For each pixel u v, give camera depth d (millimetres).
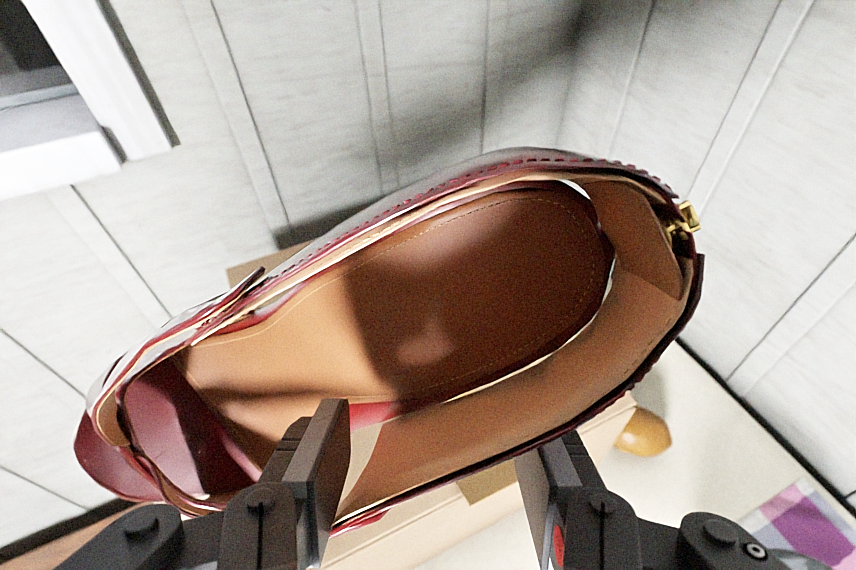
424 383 146
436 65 521
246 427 203
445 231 127
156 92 420
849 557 417
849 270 384
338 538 313
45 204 443
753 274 470
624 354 96
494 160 87
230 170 500
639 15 480
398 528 320
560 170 80
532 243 122
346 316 151
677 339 602
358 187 588
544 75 596
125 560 72
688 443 491
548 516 94
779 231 430
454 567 421
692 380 540
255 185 521
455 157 624
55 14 345
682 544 79
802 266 422
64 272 497
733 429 500
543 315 127
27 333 527
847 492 460
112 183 457
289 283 95
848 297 396
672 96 483
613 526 80
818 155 379
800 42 362
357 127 531
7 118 416
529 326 128
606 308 126
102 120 404
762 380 505
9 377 555
